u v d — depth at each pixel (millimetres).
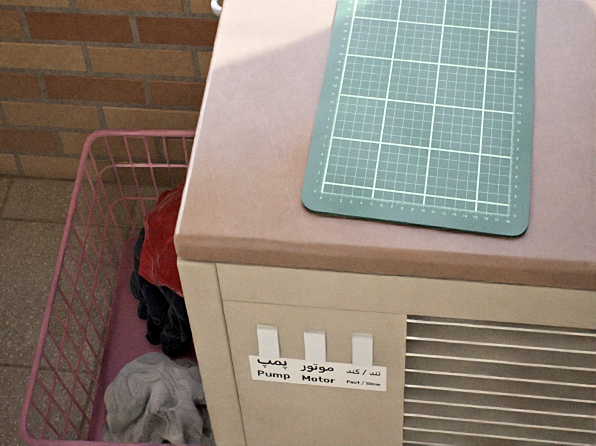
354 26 1064
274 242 918
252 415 1126
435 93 1002
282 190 950
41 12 1861
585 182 931
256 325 1006
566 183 932
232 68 1046
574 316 929
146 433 1685
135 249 1856
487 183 934
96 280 1873
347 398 1076
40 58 1937
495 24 1051
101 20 1852
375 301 953
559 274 888
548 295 913
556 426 1063
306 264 926
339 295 954
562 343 974
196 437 1686
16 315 1988
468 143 963
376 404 1076
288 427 1133
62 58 1930
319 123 991
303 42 1060
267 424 1135
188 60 1890
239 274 953
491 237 904
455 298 934
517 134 965
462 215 916
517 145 958
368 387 1055
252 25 1080
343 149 970
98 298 1997
